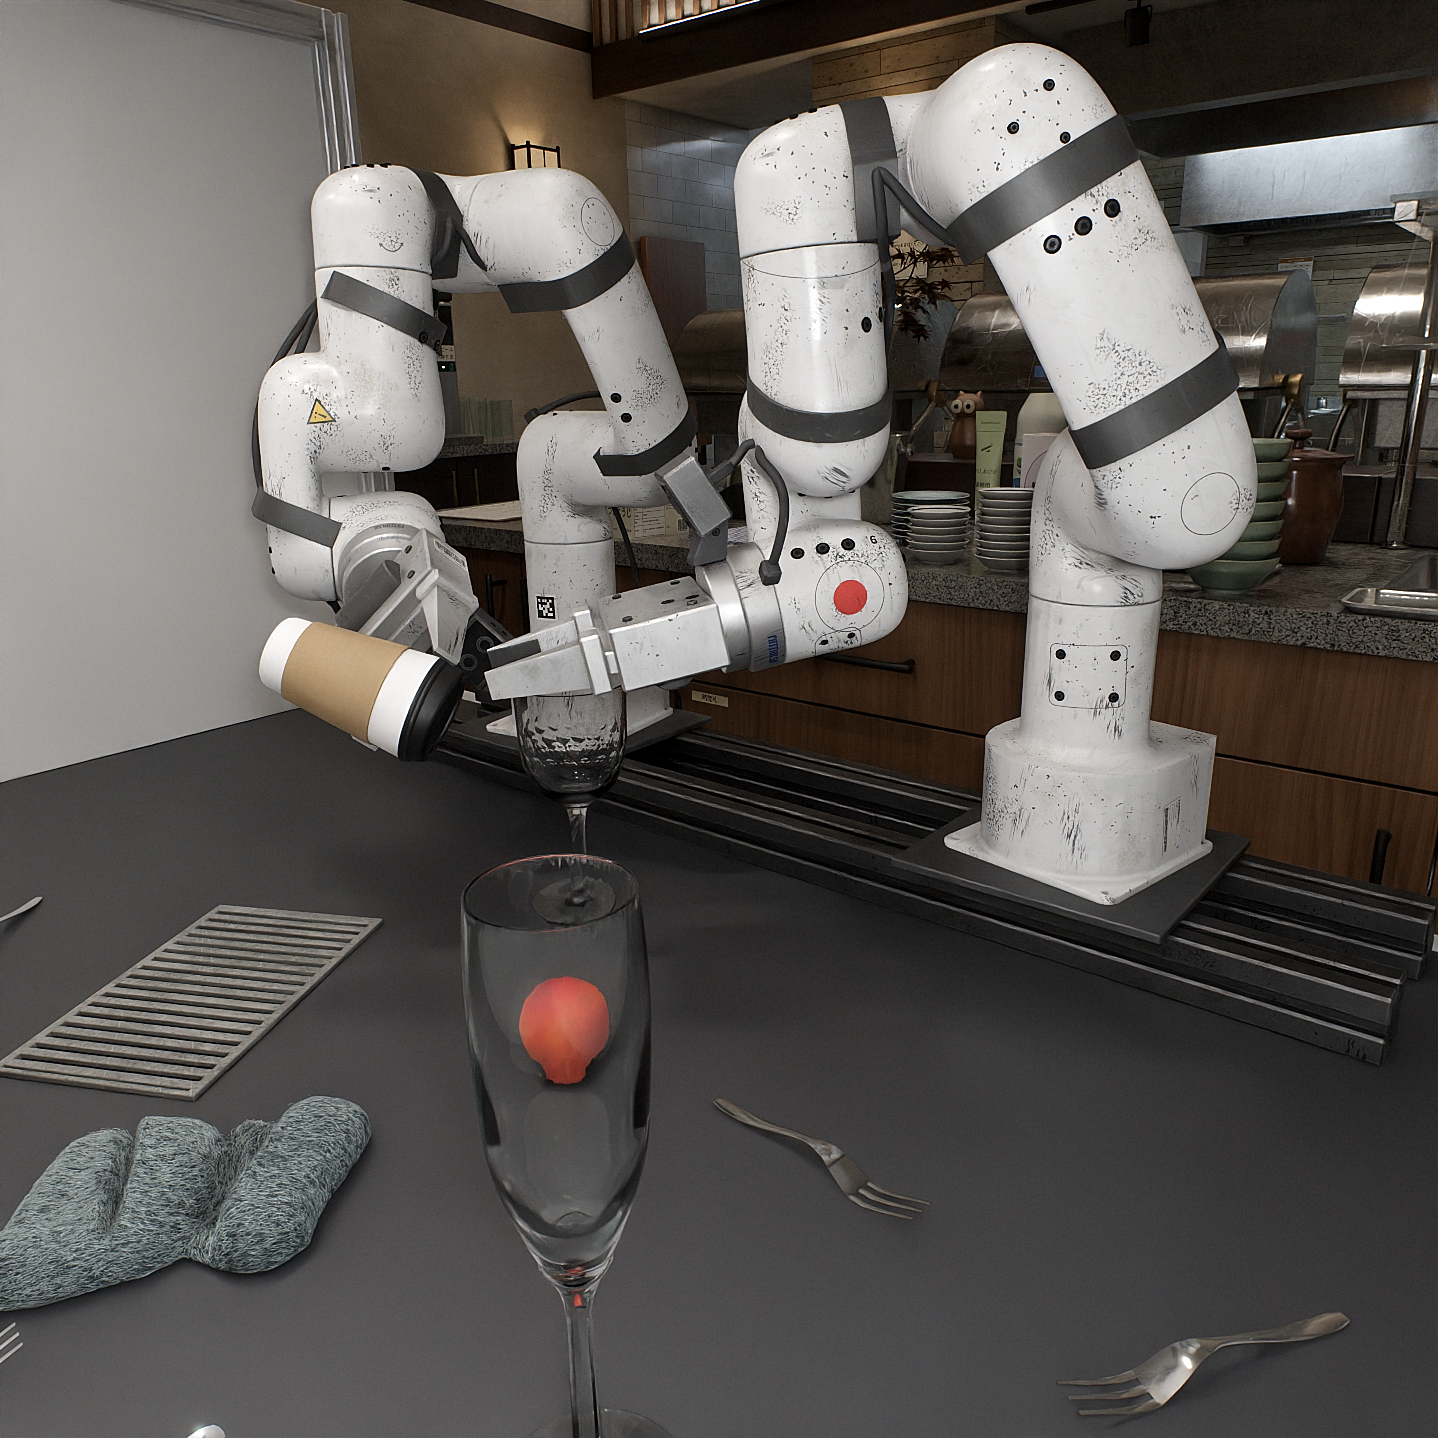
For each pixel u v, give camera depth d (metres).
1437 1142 0.533
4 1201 0.512
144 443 1.107
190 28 1.074
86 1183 0.484
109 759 1.121
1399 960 0.674
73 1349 0.433
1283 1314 0.438
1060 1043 0.617
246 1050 0.622
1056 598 0.681
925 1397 0.405
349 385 0.765
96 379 1.064
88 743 1.115
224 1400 0.410
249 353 1.172
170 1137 0.513
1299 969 0.609
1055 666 0.691
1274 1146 0.532
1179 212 8.011
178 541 1.149
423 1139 0.549
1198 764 0.712
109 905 0.804
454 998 0.674
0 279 0.990
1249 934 0.648
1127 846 0.690
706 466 5.755
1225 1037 0.619
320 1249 0.480
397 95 4.061
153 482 1.120
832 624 0.658
